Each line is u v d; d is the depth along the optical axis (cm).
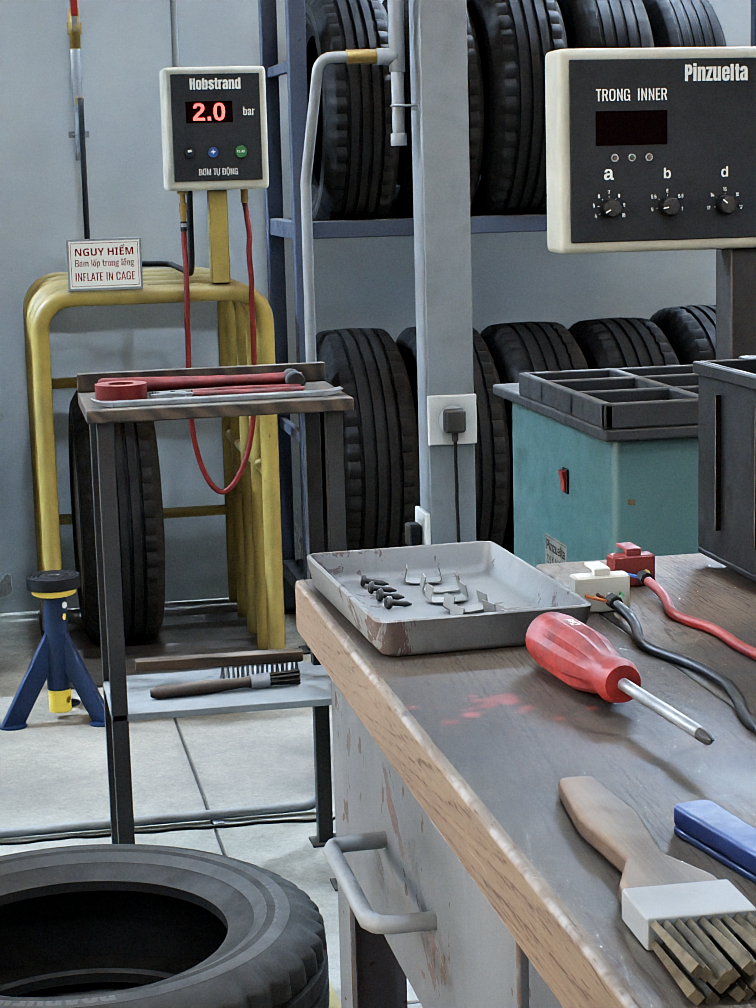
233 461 485.0
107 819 336.3
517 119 438.5
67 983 266.7
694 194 261.4
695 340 467.5
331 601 118.4
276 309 483.6
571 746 89.3
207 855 266.8
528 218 453.6
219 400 291.8
